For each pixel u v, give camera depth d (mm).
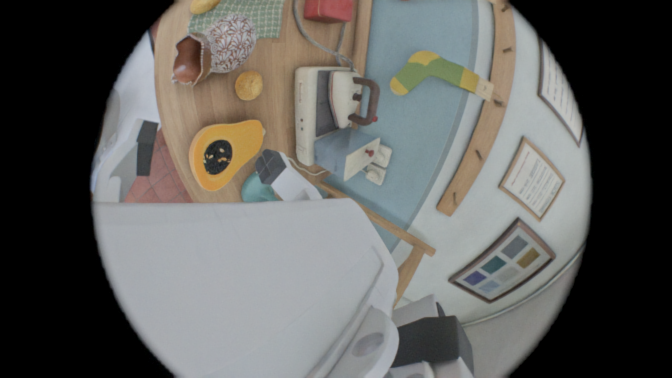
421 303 89
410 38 349
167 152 641
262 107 370
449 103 408
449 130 457
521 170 304
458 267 678
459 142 452
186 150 248
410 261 624
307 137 475
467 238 582
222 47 131
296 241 54
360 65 504
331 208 91
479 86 269
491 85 240
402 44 381
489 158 394
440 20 236
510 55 141
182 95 177
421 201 676
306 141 485
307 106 410
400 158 646
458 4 139
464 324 798
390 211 826
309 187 105
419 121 515
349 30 402
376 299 64
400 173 681
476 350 421
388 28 364
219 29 104
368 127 667
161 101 136
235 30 123
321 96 412
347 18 288
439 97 420
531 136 231
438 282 830
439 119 462
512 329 261
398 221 823
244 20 121
